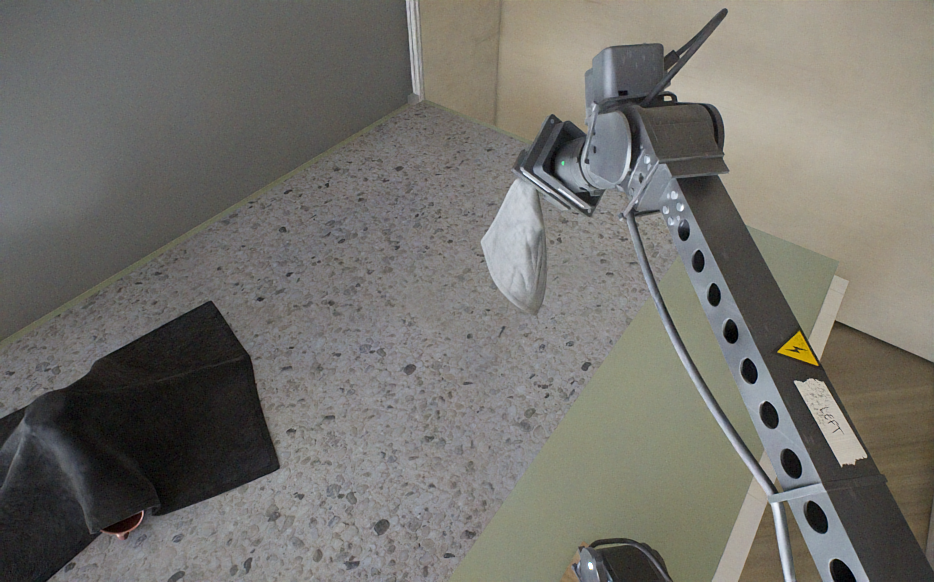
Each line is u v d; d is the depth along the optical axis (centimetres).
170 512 78.2
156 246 117.9
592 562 55.6
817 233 179.0
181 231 121.3
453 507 78.3
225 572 72.5
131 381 91.0
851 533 23.4
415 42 150.1
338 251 117.4
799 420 26.2
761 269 31.2
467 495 79.5
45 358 97.9
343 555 73.9
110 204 105.2
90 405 75.7
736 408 89.4
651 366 95.5
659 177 35.5
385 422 88.1
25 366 96.7
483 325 102.3
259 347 99.2
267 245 119.0
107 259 110.2
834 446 25.5
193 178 117.3
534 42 202.3
